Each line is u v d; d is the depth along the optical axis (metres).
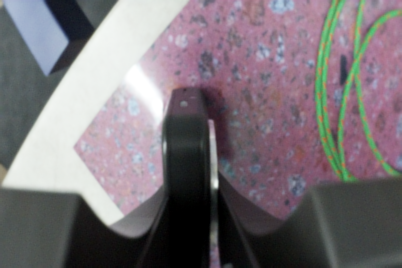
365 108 0.161
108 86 0.159
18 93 1.033
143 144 0.166
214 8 0.148
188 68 0.156
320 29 0.150
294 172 0.172
